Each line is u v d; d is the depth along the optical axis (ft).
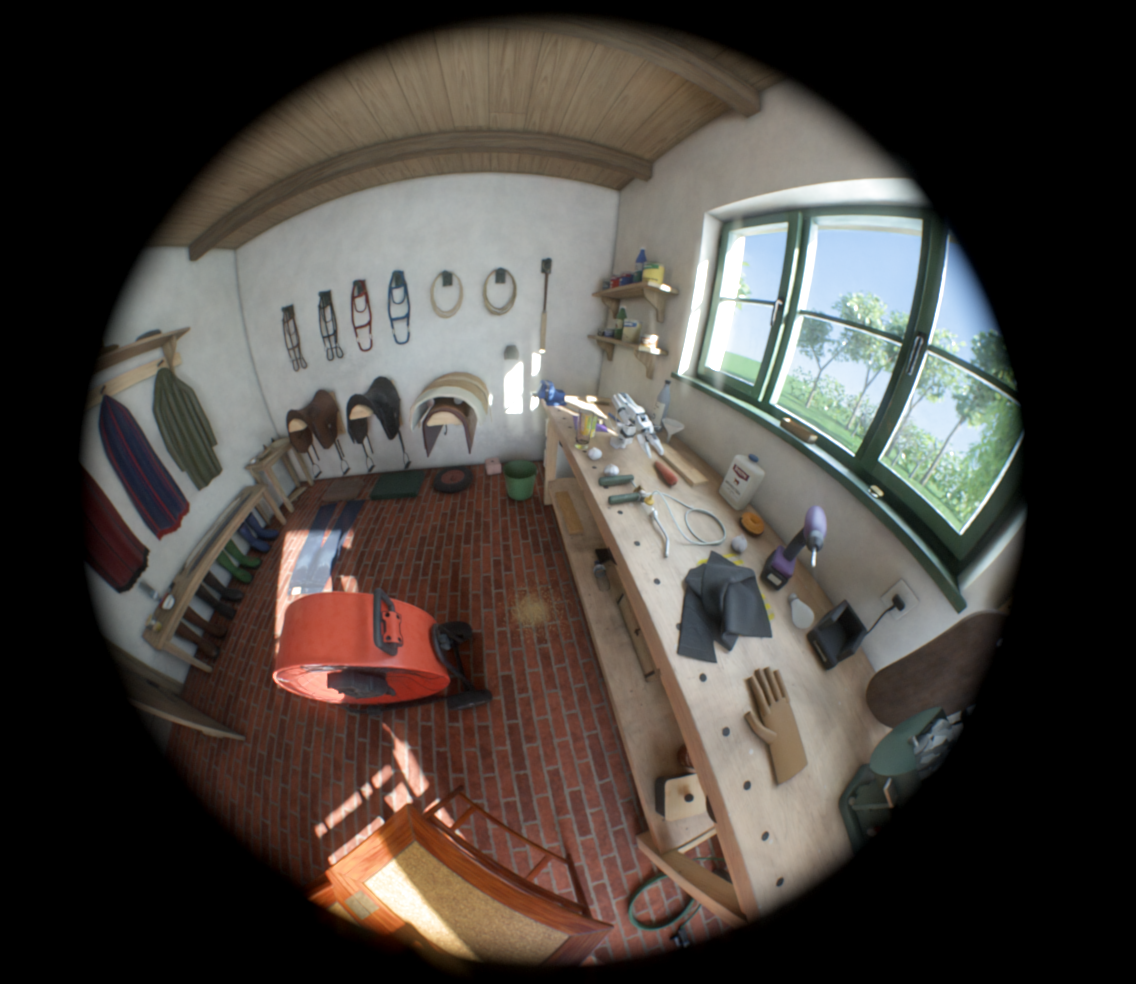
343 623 1.520
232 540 2.956
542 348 5.974
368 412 4.530
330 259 3.011
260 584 3.207
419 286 4.358
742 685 0.967
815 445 1.726
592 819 1.402
